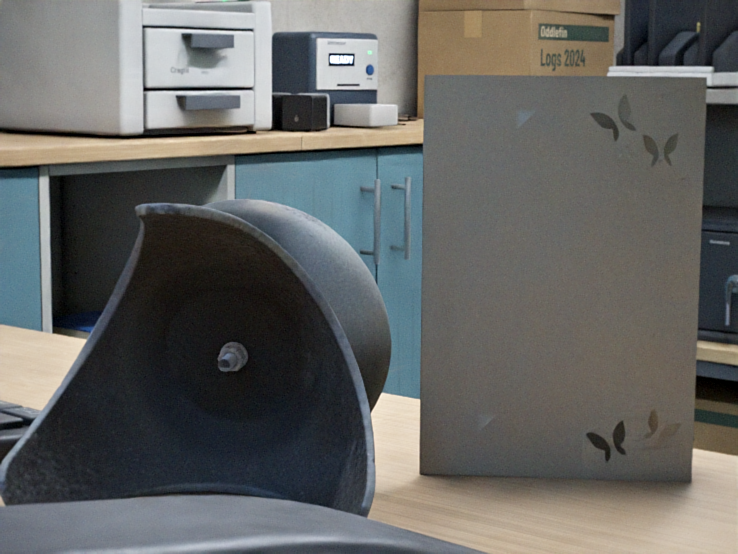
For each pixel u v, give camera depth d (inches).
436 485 26.27
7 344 39.15
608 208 26.05
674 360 26.31
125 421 25.37
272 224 25.50
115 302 24.86
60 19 100.09
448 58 139.24
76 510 11.66
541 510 24.84
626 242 26.11
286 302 24.92
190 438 25.68
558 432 26.66
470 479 26.67
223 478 25.33
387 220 116.38
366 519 13.64
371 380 25.89
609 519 24.37
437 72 140.13
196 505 12.31
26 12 102.20
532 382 26.58
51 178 112.83
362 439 23.48
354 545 12.01
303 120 111.06
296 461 24.96
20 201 89.27
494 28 135.94
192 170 104.51
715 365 128.69
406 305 119.25
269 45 107.24
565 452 26.70
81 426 24.86
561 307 26.36
